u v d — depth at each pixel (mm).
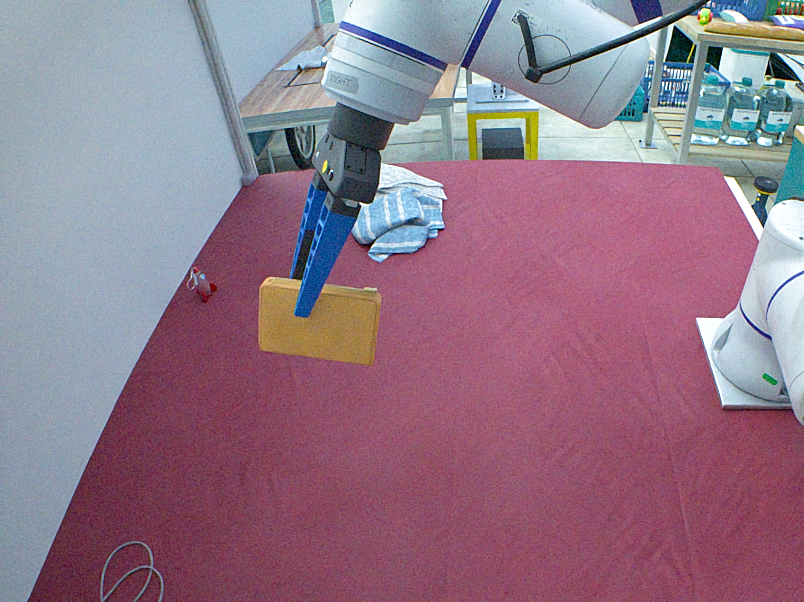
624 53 408
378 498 805
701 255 1161
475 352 980
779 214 740
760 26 2006
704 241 1194
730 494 805
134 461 841
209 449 857
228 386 939
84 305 821
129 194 916
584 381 939
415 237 1155
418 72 412
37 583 702
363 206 1191
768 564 736
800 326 662
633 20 496
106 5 801
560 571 737
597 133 3174
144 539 755
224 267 1157
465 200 1292
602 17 402
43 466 732
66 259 768
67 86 735
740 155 2533
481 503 800
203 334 1024
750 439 865
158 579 717
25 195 676
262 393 928
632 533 770
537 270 1121
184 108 1062
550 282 1097
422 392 926
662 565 740
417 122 3299
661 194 1317
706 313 1046
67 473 786
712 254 1165
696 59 2134
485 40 397
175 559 738
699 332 1006
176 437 871
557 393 923
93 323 847
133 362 972
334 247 494
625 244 1180
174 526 770
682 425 883
